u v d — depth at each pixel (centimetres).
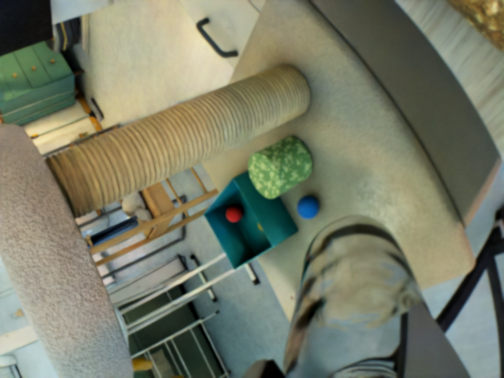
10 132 39.6
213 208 86.1
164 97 236.6
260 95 48.0
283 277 74.4
